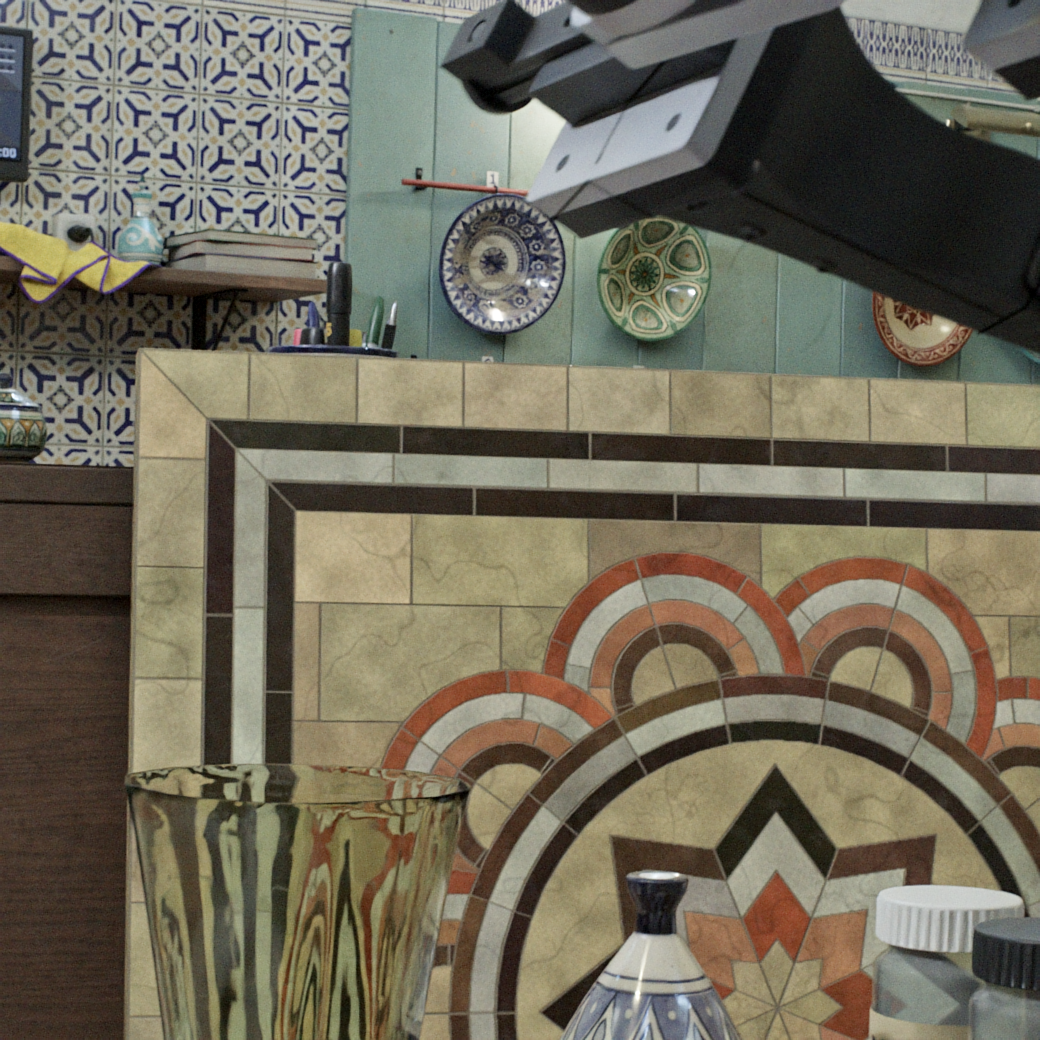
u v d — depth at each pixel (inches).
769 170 13.00
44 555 72.69
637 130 12.97
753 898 74.63
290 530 72.95
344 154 167.49
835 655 76.12
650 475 75.54
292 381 73.51
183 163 162.16
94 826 73.61
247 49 164.08
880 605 76.64
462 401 74.55
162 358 72.75
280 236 157.09
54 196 158.15
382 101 167.84
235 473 72.80
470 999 72.41
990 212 13.51
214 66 163.02
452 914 72.61
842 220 13.45
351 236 166.96
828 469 76.81
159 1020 70.42
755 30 10.99
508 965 72.78
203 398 72.87
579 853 73.65
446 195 170.19
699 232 176.10
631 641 74.78
